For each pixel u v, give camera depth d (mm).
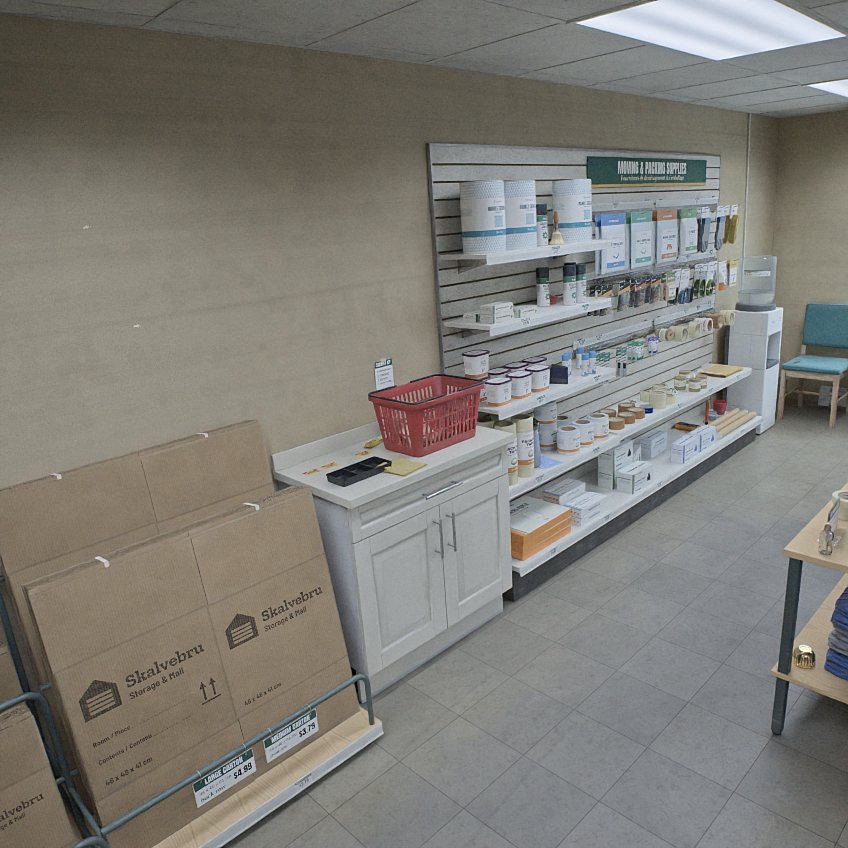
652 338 4246
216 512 2400
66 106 1973
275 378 2627
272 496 2345
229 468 2434
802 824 1993
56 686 1822
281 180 2509
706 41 2764
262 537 2240
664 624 3036
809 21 2509
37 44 1892
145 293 2228
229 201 2380
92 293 2112
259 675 2231
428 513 2671
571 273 3404
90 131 2030
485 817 2116
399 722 2556
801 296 5854
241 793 2171
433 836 2061
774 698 2317
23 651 2128
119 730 1926
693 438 4424
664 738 2379
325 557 2408
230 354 2478
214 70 2265
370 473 2534
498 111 3251
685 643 2892
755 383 5261
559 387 3411
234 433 2446
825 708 2450
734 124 5041
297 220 2583
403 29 2344
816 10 2375
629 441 4081
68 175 2008
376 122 2765
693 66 3296
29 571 1995
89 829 2059
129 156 2122
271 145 2457
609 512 3738
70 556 2073
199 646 2091
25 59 1878
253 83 2369
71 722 1838
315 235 2650
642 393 4453
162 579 2014
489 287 3375
